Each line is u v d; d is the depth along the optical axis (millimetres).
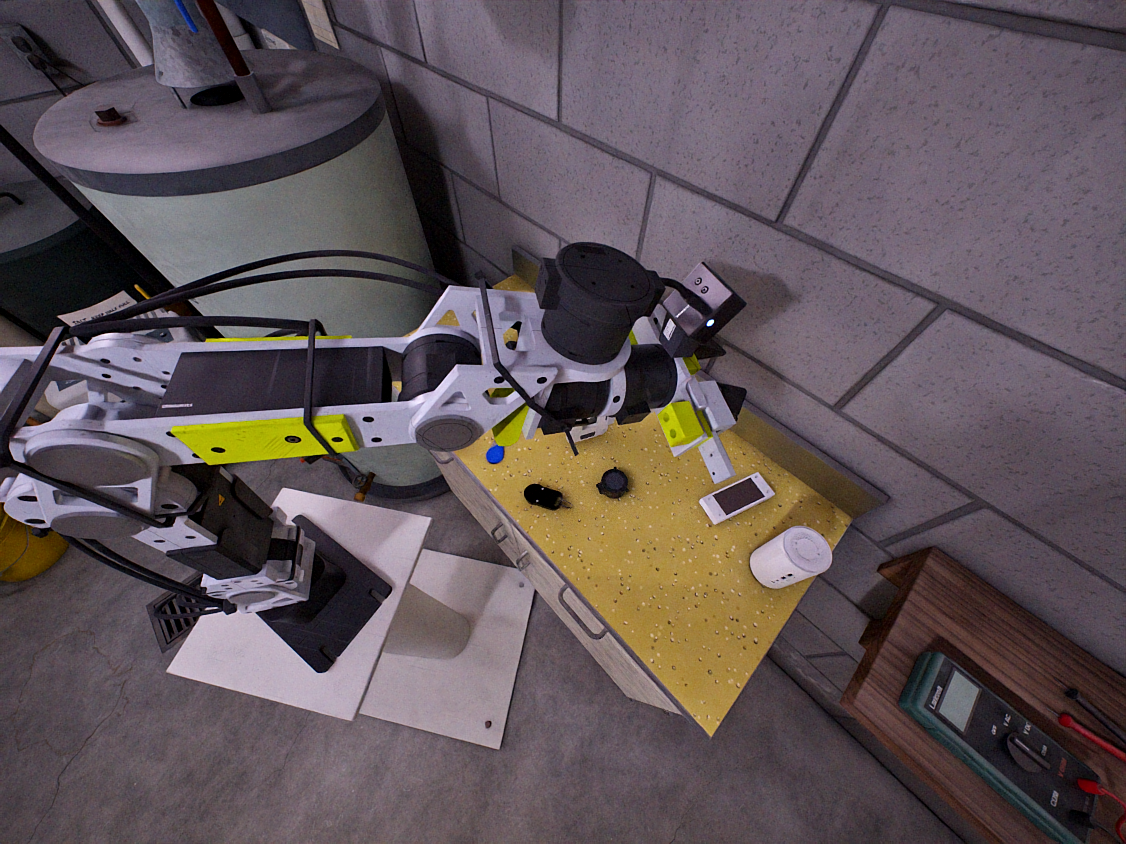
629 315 219
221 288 275
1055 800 415
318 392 239
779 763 1139
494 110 750
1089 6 271
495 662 1259
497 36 646
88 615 1332
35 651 1273
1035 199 336
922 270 419
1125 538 426
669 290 692
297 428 226
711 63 451
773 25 394
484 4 628
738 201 517
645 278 235
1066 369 383
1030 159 326
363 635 546
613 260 237
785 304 552
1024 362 403
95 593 1370
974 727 448
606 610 579
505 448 728
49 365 227
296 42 1097
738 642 558
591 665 1267
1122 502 410
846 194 429
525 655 1281
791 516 662
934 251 403
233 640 541
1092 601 486
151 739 1154
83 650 1276
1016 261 365
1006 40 302
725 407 327
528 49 617
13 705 1195
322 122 661
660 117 528
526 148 747
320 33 1052
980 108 330
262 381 237
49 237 1129
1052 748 438
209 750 1142
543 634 1315
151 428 208
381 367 258
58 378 235
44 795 1086
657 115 530
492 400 247
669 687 528
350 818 1067
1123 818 408
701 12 431
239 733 1164
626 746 1157
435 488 1596
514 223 918
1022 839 424
